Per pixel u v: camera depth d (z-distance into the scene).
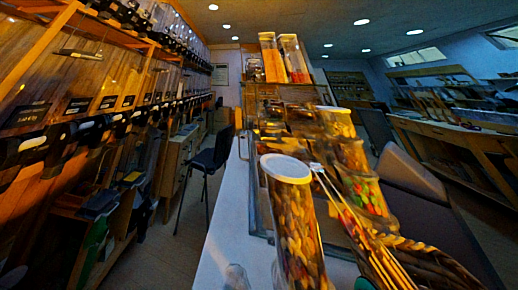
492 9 2.571
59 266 0.863
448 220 0.870
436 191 0.931
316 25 3.536
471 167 1.751
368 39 4.326
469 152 2.250
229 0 2.659
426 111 2.459
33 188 0.853
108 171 0.932
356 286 0.129
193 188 1.796
